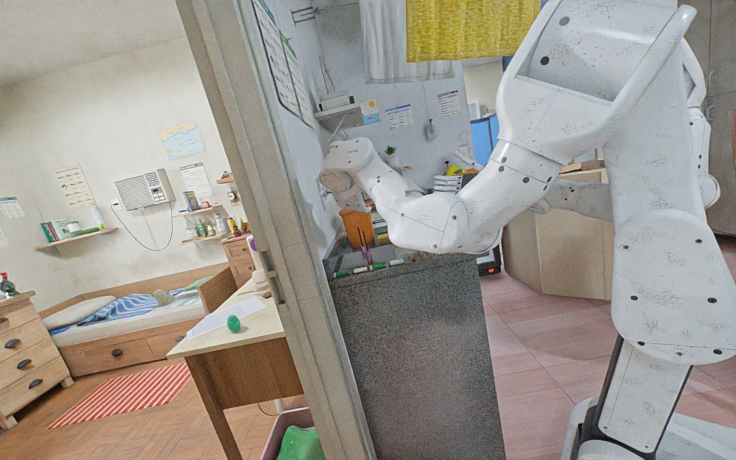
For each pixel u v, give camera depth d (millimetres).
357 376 998
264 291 1387
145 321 2577
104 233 3185
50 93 2859
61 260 3245
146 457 1595
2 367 2171
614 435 645
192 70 2800
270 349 1074
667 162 459
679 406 1211
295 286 778
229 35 641
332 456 910
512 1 1010
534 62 359
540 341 1770
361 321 949
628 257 486
